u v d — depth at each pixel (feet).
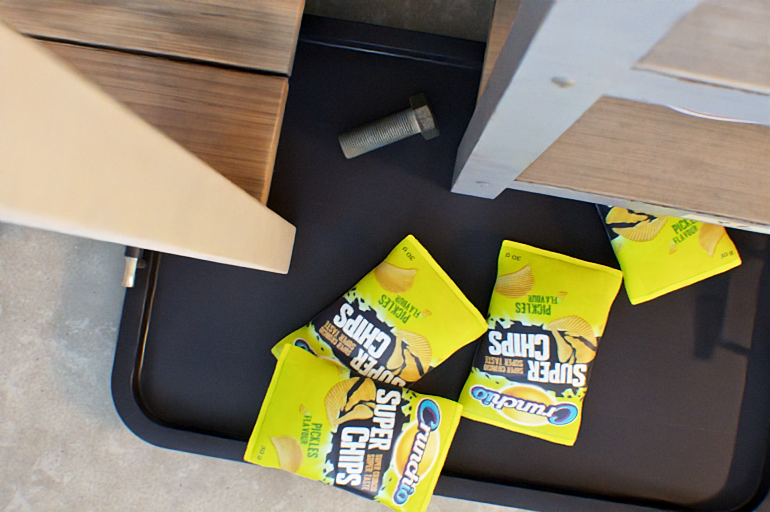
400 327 2.770
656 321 2.909
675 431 2.897
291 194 2.927
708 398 2.900
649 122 2.506
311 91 2.938
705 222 2.660
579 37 1.134
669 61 1.256
